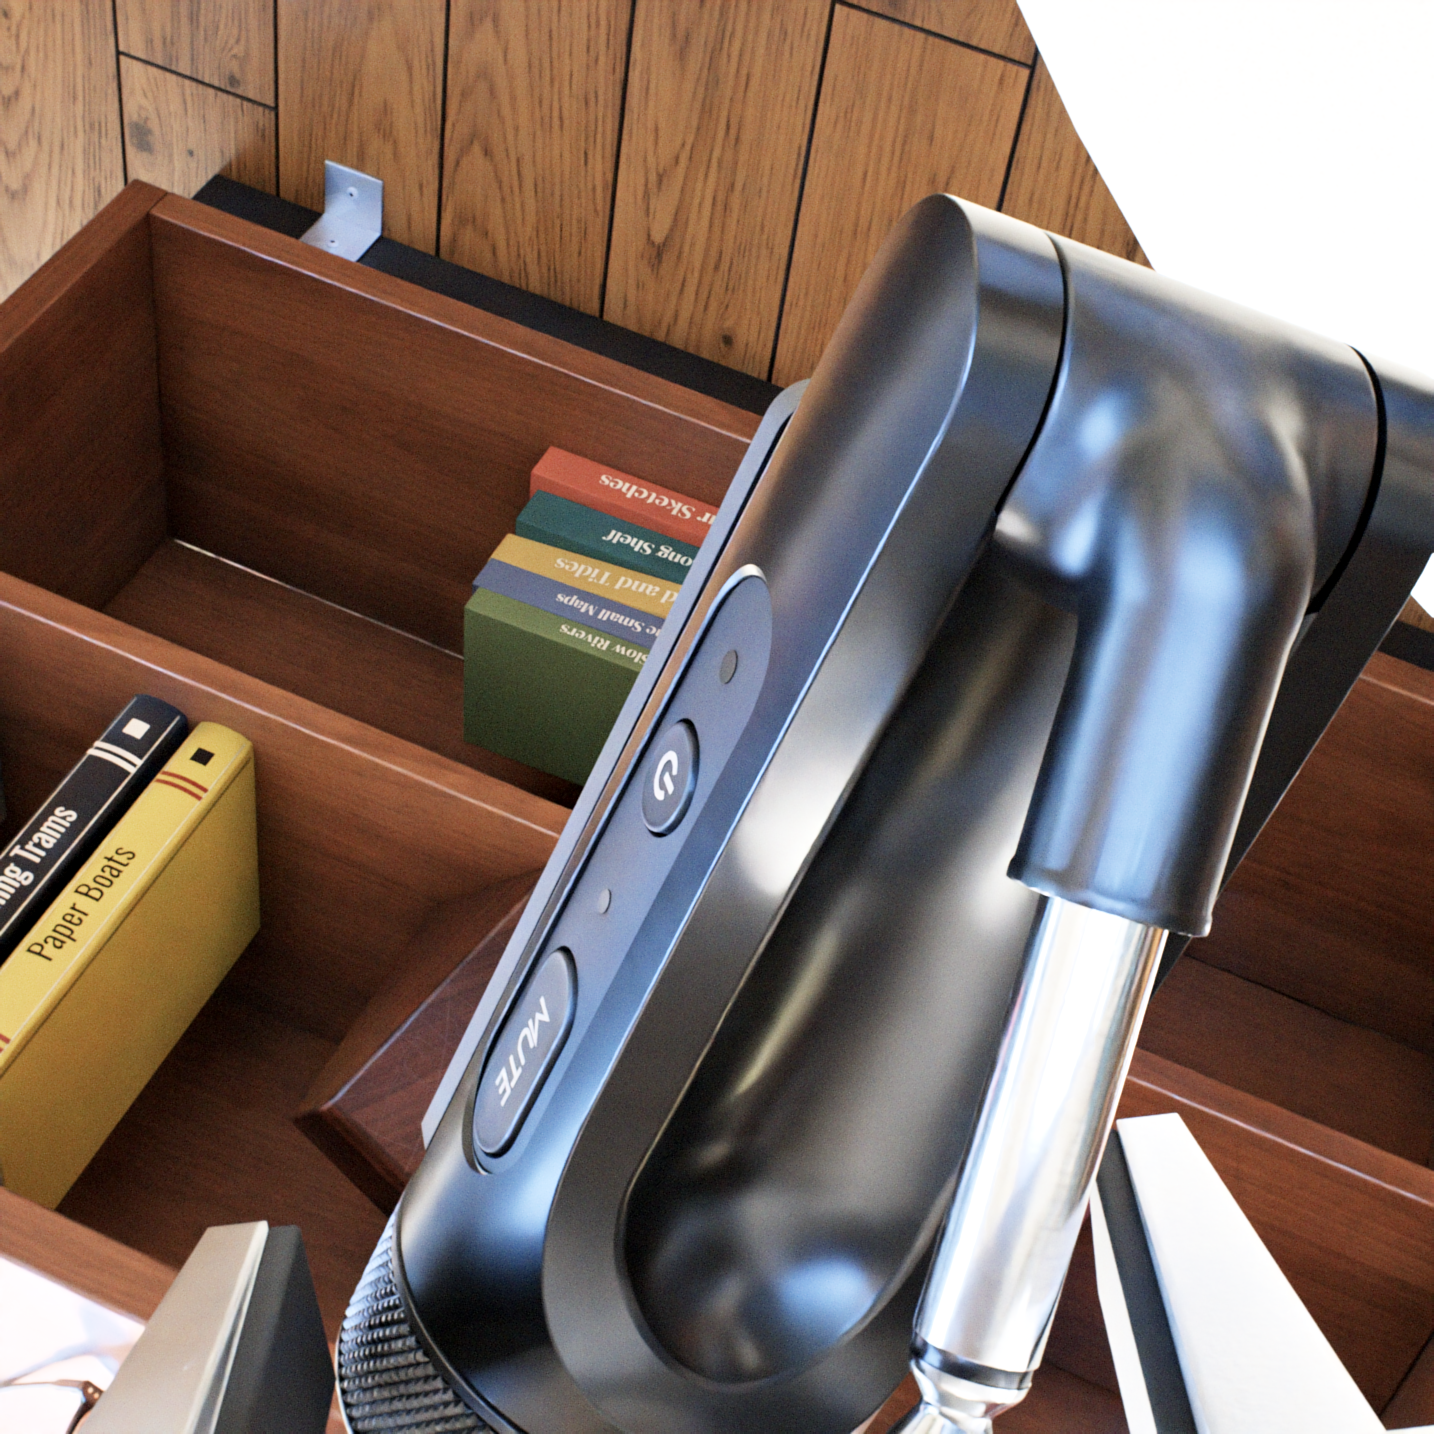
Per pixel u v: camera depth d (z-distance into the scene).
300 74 1.534
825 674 0.125
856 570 0.123
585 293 1.557
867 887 0.139
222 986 1.491
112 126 1.626
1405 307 0.472
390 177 1.559
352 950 1.409
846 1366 0.150
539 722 1.505
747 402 1.528
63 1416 1.151
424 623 1.692
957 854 0.139
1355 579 0.128
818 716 0.126
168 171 1.633
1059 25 0.462
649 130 1.456
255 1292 0.146
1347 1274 1.240
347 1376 0.158
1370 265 0.469
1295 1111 1.534
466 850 1.303
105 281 1.524
